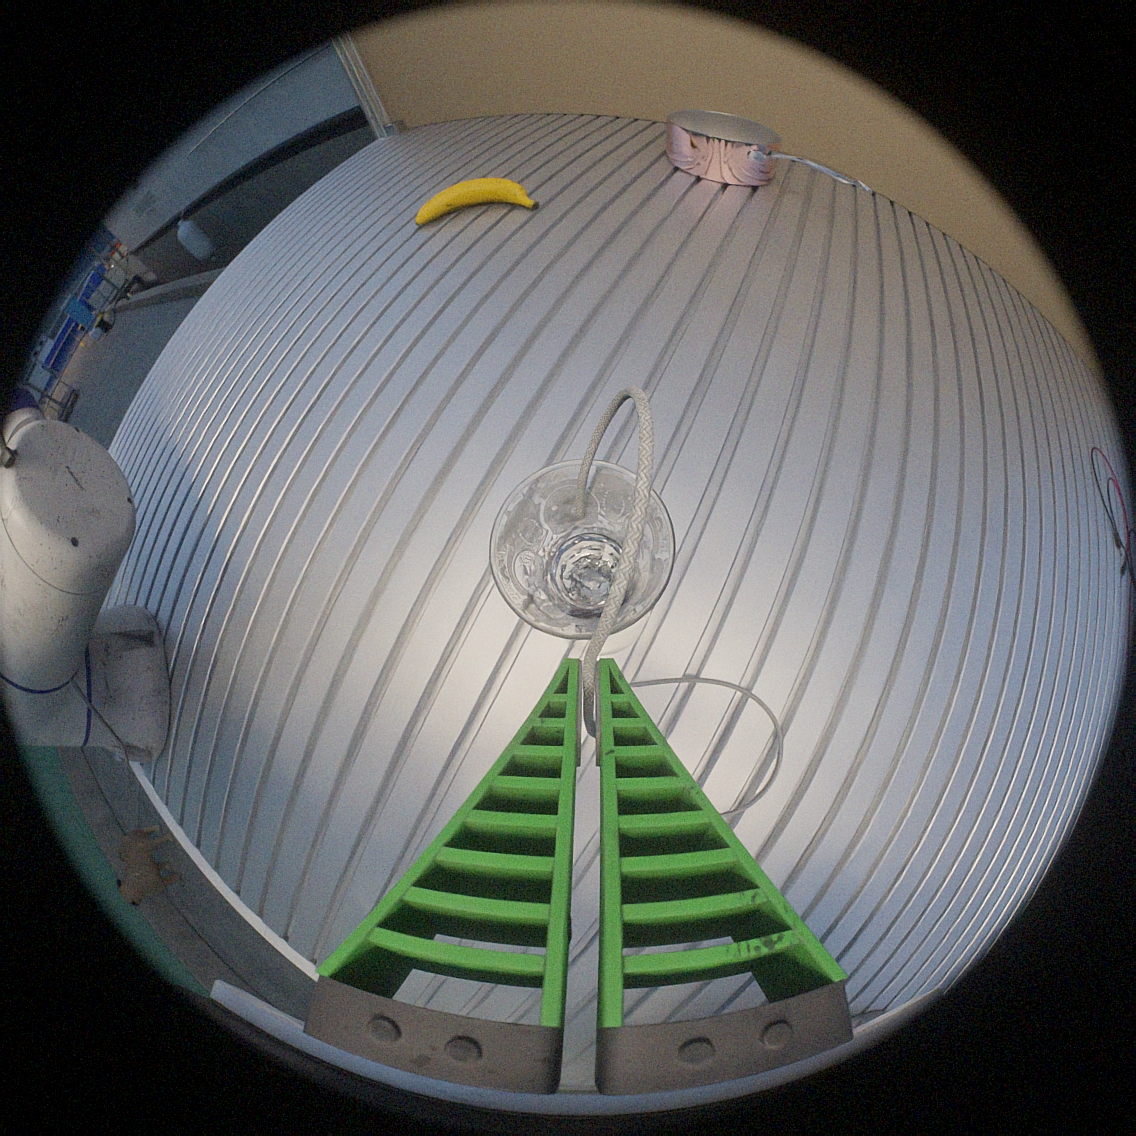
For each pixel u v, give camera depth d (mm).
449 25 262
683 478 292
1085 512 215
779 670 255
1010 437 256
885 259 323
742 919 50
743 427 296
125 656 271
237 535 341
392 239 416
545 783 76
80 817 857
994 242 257
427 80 425
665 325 325
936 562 250
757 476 286
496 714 274
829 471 279
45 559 113
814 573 265
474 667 282
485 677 280
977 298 304
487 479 319
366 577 308
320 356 376
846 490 274
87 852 717
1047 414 249
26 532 96
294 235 489
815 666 252
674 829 65
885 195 354
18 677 105
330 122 1025
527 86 431
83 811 908
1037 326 274
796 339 308
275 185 1632
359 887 253
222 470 364
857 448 280
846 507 271
